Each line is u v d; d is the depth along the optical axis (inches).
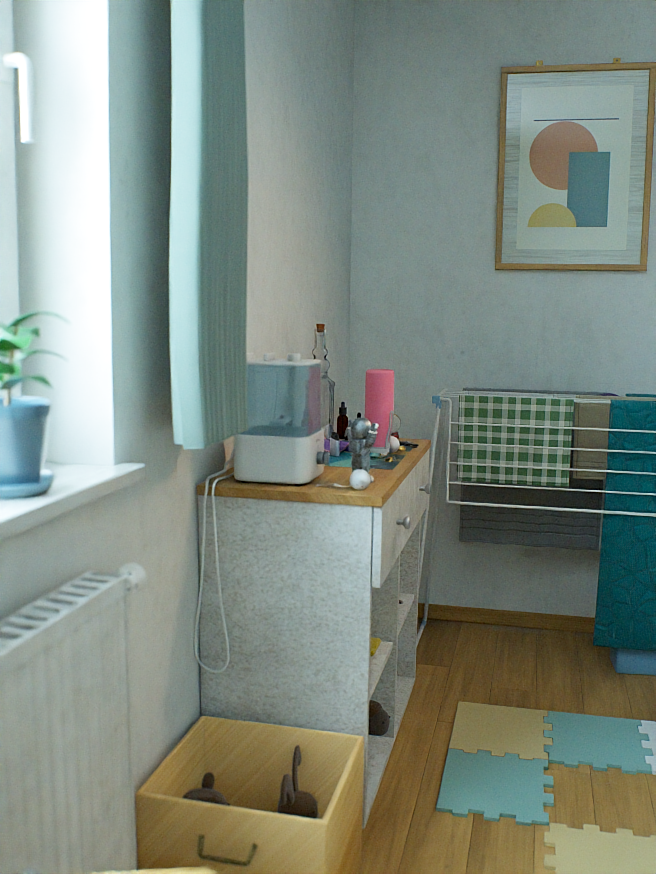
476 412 110.16
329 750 71.05
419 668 113.20
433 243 124.33
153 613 65.34
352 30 121.54
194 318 57.00
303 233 101.51
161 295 64.12
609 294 119.69
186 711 72.67
